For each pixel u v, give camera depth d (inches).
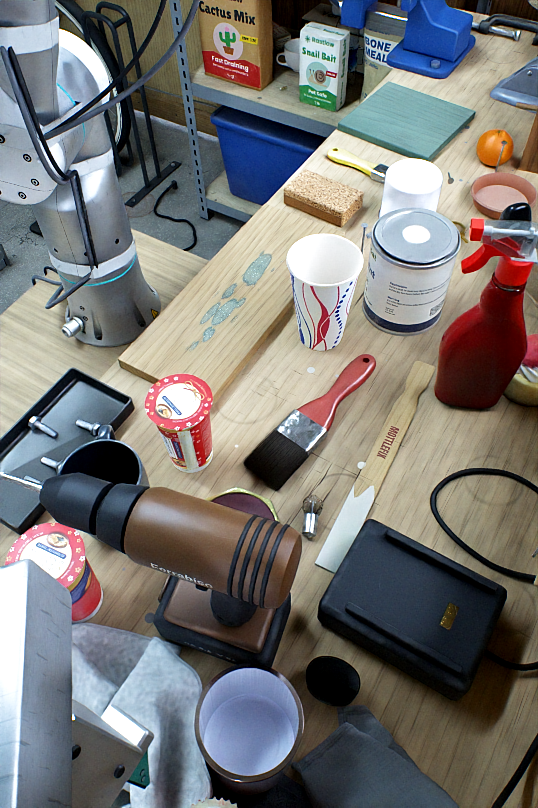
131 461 26.00
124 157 103.46
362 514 27.27
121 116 90.86
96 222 33.95
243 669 21.18
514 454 28.92
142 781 14.10
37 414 30.67
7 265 89.37
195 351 32.07
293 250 29.80
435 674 21.96
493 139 39.90
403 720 22.77
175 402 25.82
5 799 7.21
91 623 24.96
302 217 37.82
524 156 40.18
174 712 22.71
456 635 22.59
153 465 29.14
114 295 38.20
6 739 7.64
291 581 18.13
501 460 28.76
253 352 32.52
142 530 17.80
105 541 18.64
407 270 29.55
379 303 32.15
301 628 24.73
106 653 24.19
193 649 24.40
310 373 31.94
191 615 22.46
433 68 47.47
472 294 34.76
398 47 49.43
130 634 24.70
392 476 28.45
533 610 24.88
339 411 30.56
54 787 8.02
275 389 31.43
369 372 31.29
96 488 18.87
